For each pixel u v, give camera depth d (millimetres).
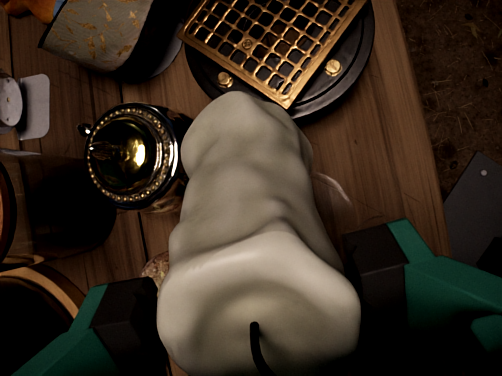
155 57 370
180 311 72
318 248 80
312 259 69
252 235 70
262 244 68
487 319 50
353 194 330
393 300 72
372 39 271
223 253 68
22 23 407
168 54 367
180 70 365
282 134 139
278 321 83
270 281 71
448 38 1114
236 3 270
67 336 72
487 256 1034
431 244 316
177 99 365
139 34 296
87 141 281
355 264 72
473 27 1096
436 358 312
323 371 79
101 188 275
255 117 141
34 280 371
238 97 151
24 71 404
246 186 95
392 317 73
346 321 73
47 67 397
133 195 267
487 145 1086
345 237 80
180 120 297
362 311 77
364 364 317
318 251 79
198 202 99
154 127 264
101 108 381
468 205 1084
